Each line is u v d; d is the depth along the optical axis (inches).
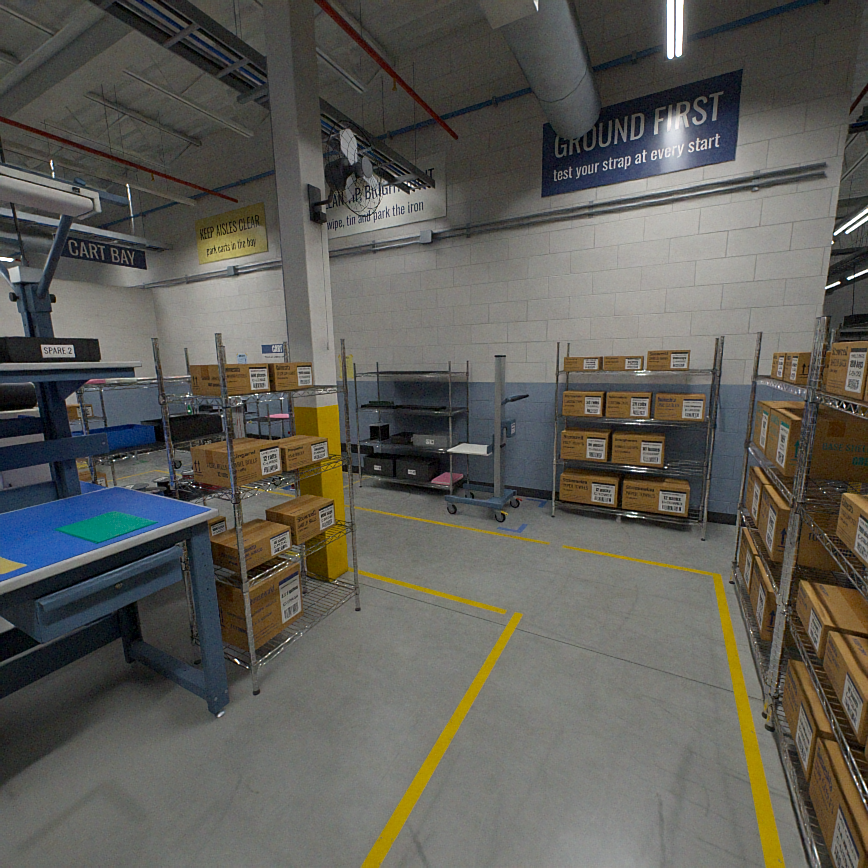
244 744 66.82
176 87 193.89
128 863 51.23
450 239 178.76
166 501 71.38
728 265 136.05
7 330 223.36
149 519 63.30
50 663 73.44
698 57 131.13
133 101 201.56
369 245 196.70
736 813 55.36
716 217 135.49
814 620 54.44
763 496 87.38
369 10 153.30
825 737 51.37
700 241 138.47
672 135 136.98
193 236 254.93
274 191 219.61
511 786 59.44
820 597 56.78
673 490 140.24
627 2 137.23
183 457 270.54
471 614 99.32
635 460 144.11
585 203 152.51
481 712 71.90
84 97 193.96
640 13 136.11
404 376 200.67
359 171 93.35
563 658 84.29
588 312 157.99
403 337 197.43
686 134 135.24
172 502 70.81
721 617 96.19
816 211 124.27
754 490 95.79
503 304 172.63
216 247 246.33
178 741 67.60
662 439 139.28
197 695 72.75
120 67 129.70
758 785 58.83
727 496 146.62
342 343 90.60
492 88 161.02
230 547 76.07
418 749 65.35
